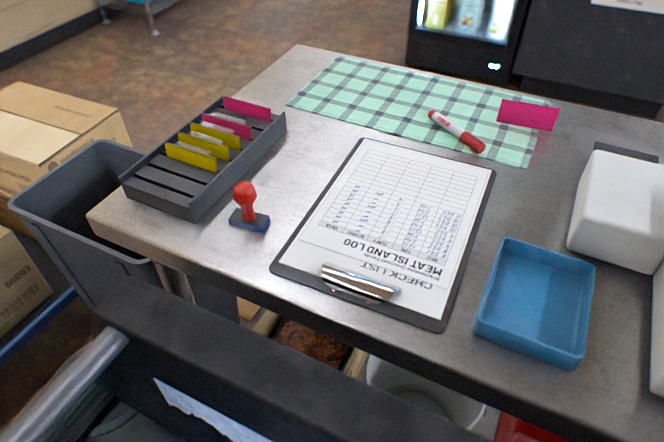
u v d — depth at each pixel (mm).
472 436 418
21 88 1518
